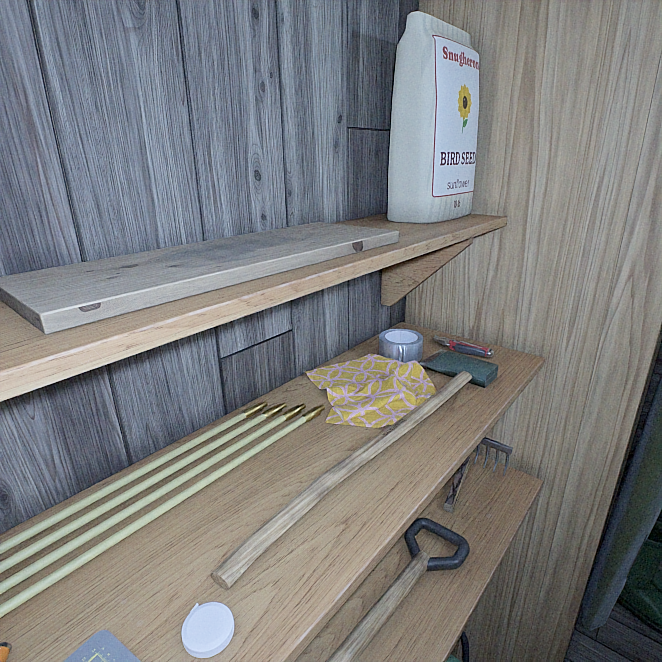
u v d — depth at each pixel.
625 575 1.280
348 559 0.522
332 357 1.051
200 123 0.656
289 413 0.800
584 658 1.589
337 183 0.923
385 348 1.017
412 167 0.869
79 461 0.627
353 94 0.902
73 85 0.517
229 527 0.571
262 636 0.437
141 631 0.443
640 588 1.691
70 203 0.550
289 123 0.787
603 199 0.880
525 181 0.966
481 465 1.185
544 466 1.134
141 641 0.433
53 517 0.572
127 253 0.615
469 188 0.981
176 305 0.423
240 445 0.719
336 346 1.053
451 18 0.964
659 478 1.148
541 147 0.925
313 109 0.824
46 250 0.535
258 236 0.676
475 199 1.050
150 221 0.630
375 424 0.783
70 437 0.609
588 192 0.893
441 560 0.874
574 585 1.176
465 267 1.117
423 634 0.764
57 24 0.491
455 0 0.948
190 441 0.726
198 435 0.764
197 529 0.568
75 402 0.604
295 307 0.910
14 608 0.461
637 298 0.891
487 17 0.918
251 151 0.738
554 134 0.902
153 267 0.494
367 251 0.647
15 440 0.555
